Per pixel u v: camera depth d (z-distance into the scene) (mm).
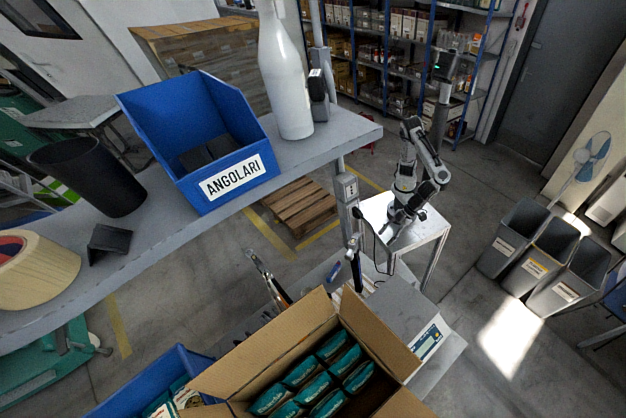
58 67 2217
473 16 2292
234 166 307
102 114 2099
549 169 2894
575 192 2446
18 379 1235
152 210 327
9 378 1237
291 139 428
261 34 289
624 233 2214
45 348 1271
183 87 336
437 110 700
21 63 3283
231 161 301
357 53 3232
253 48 2125
